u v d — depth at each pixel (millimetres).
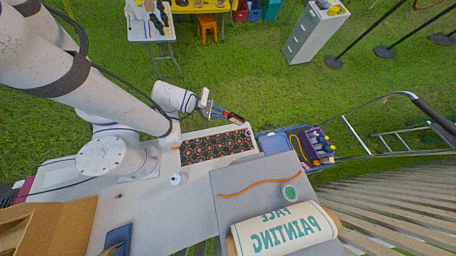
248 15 2484
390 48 2383
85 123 1548
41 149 1437
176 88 547
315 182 1510
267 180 421
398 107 2014
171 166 787
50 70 219
